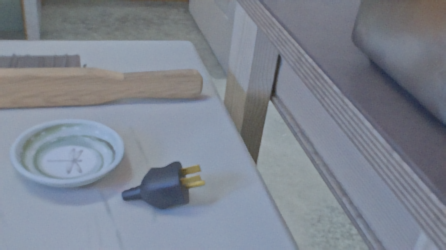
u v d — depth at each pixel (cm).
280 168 174.2
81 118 52.8
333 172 56.6
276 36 57.6
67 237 38.9
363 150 41.6
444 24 37.1
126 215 41.7
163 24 268.2
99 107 55.0
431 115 42.0
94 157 46.1
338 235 150.0
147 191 41.2
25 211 40.7
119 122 53.0
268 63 67.7
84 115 53.3
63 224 40.0
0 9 231.0
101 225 40.4
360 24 47.8
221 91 214.8
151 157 48.7
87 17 263.1
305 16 58.4
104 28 254.1
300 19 57.3
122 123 53.0
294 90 65.1
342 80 45.4
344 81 45.3
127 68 63.4
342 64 48.4
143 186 41.4
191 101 58.6
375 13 45.4
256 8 63.1
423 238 35.2
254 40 65.2
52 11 263.9
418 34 40.0
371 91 44.3
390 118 40.7
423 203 34.7
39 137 46.4
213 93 60.8
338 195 54.7
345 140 53.6
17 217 40.0
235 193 45.8
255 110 71.5
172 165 42.0
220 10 228.7
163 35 256.1
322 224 153.1
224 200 44.8
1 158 45.8
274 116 203.0
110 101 56.3
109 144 47.0
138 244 39.2
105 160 45.7
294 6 60.9
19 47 64.4
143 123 53.5
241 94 71.2
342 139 54.2
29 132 45.7
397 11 42.3
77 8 271.6
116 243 39.0
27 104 52.6
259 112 71.9
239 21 70.2
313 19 57.9
